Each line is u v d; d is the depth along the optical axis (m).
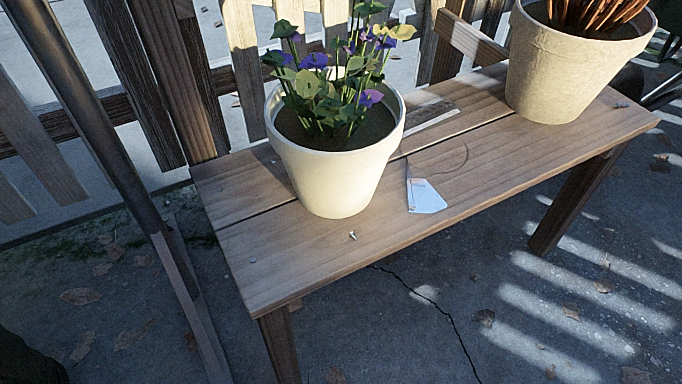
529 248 1.079
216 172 0.635
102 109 0.557
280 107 0.544
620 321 0.953
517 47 0.662
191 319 0.796
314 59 0.414
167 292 0.988
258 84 1.090
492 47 0.921
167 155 1.103
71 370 0.871
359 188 0.522
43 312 0.953
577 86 0.637
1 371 0.667
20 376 0.703
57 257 1.047
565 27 0.641
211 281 1.008
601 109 0.745
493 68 0.825
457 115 0.730
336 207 0.552
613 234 1.110
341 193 0.520
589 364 0.890
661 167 1.271
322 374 0.871
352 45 0.483
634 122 0.722
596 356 0.901
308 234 0.563
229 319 0.947
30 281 1.003
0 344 0.666
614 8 0.556
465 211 0.593
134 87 0.937
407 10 1.223
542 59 0.625
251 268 0.529
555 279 1.021
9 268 1.025
